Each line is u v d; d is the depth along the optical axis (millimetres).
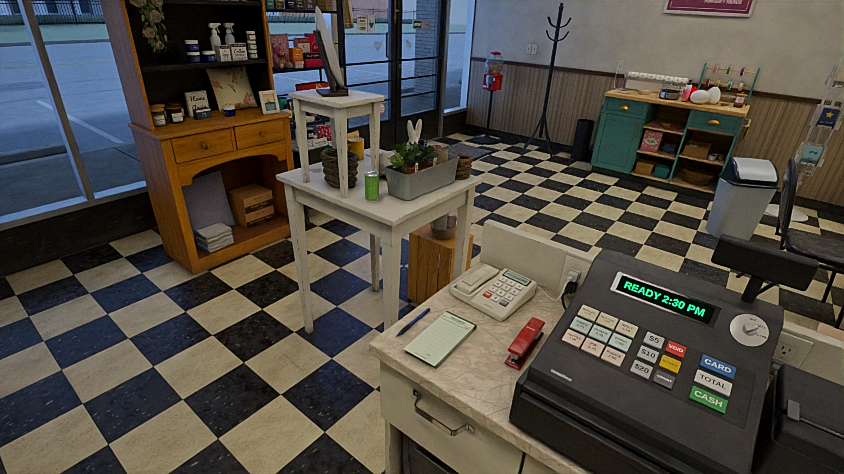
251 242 3014
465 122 6386
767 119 4162
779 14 3833
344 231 3361
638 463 635
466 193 1933
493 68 5403
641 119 4351
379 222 1606
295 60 3412
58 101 2591
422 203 1654
